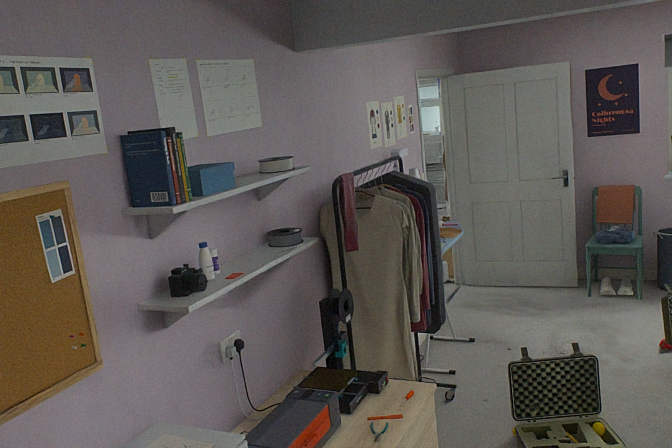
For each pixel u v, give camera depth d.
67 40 1.948
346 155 3.762
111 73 2.105
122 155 2.142
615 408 3.701
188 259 2.442
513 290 5.929
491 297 5.802
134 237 2.186
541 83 5.571
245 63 2.814
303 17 3.168
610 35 5.547
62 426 1.911
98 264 2.041
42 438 1.848
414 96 4.908
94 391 2.021
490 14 2.796
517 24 5.841
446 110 5.948
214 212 2.594
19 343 1.770
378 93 4.236
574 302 5.455
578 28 5.639
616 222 5.707
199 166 2.358
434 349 4.790
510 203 5.876
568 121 5.542
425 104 10.610
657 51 5.427
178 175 2.092
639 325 4.835
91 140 2.023
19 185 1.790
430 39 5.300
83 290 1.965
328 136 3.550
